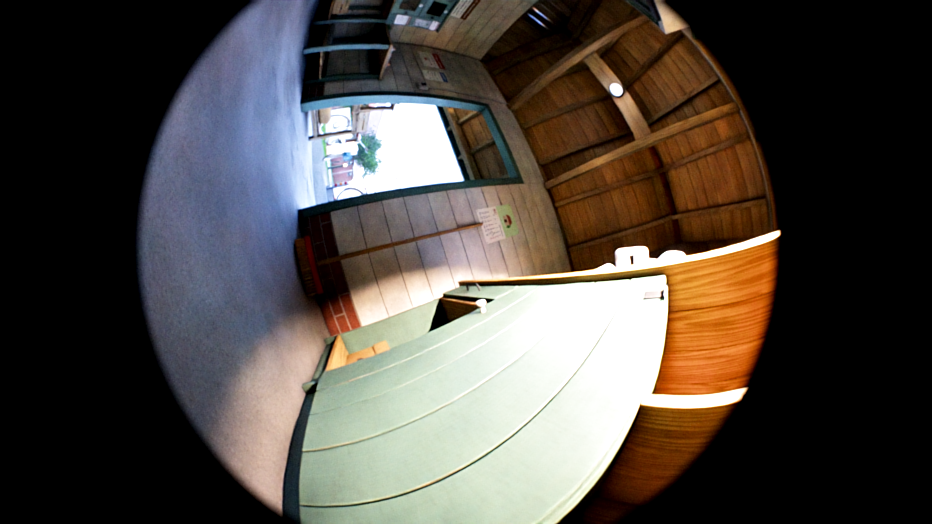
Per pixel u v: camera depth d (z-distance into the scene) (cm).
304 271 81.8
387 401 26.0
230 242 23.2
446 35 162.8
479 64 221.1
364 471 10.5
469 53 206.0
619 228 189.2
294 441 15.3
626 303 30.4
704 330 18.0
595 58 107.1
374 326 93.6
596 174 194.4
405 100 154.4
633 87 117.1
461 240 151.1
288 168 80.2
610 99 156.0
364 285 112.8
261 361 22.5
